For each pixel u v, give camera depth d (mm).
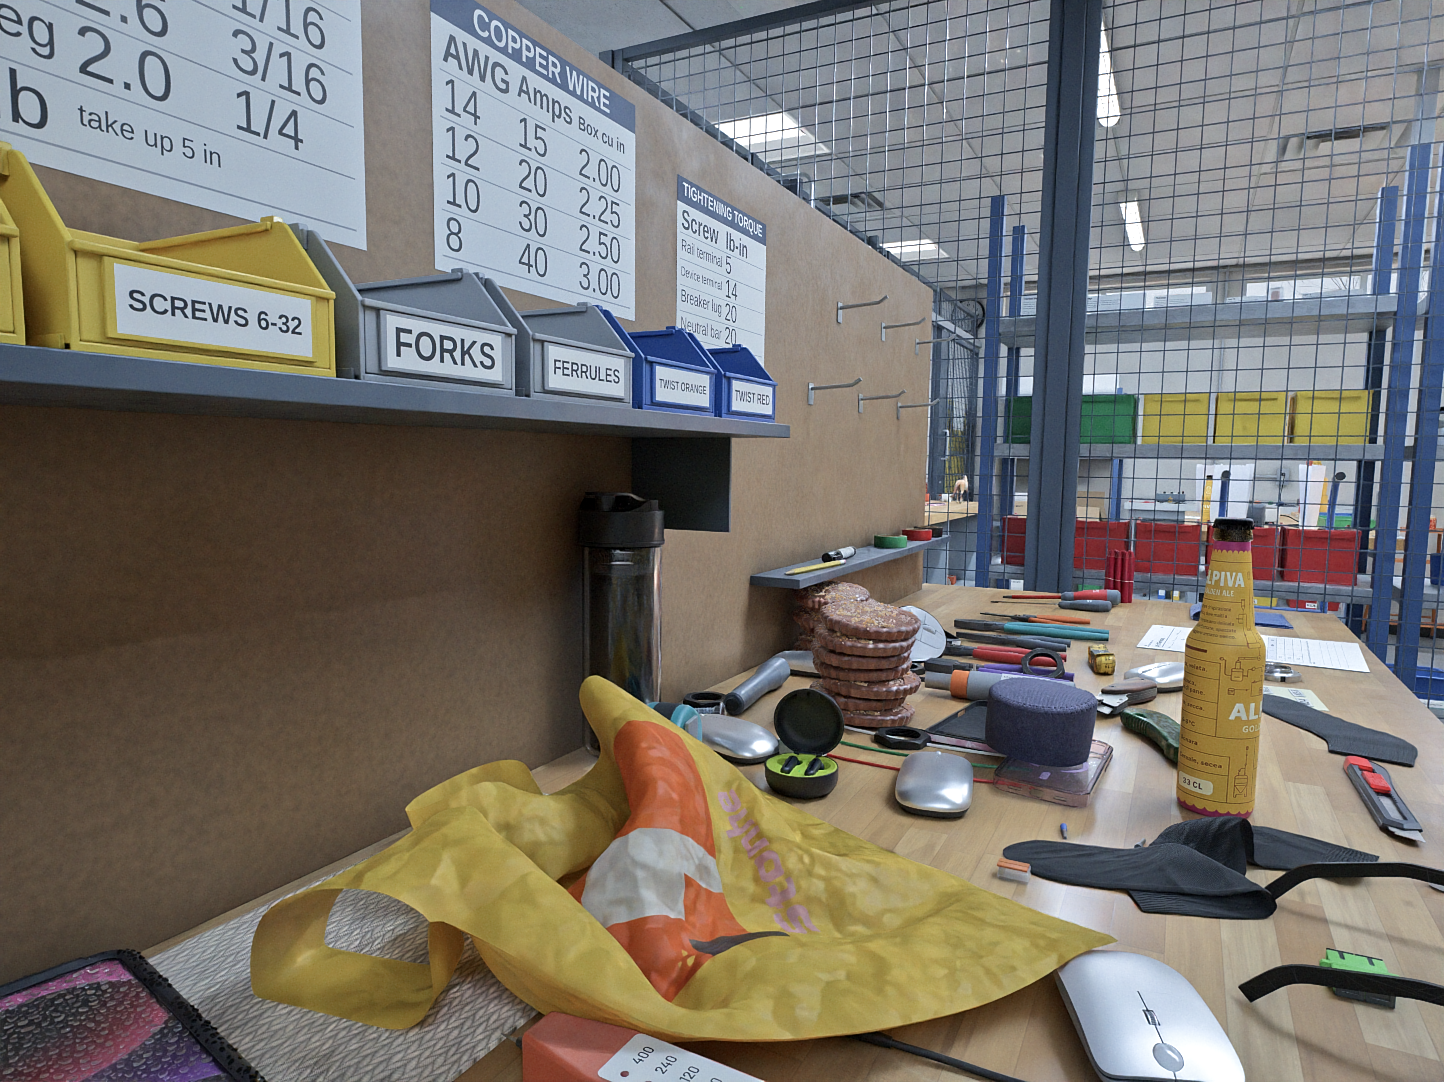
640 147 856
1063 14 2121
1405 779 770
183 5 469
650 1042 368
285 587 543
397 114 598
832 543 1389
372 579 601
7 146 307
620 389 580
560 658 790
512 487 721
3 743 416
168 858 488
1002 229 2276
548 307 748
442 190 636
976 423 7399
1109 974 428
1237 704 666
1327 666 1197
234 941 486
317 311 379
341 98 558
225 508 506
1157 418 2195
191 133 477
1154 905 539
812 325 1266
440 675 662
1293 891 564
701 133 958
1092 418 2175
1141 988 417
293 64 527
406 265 612
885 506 1624
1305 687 1088
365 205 578
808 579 1123
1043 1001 445
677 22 3027
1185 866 573
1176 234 5714
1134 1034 388
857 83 3497
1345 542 2038
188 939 491
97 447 445
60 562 433
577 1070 352
